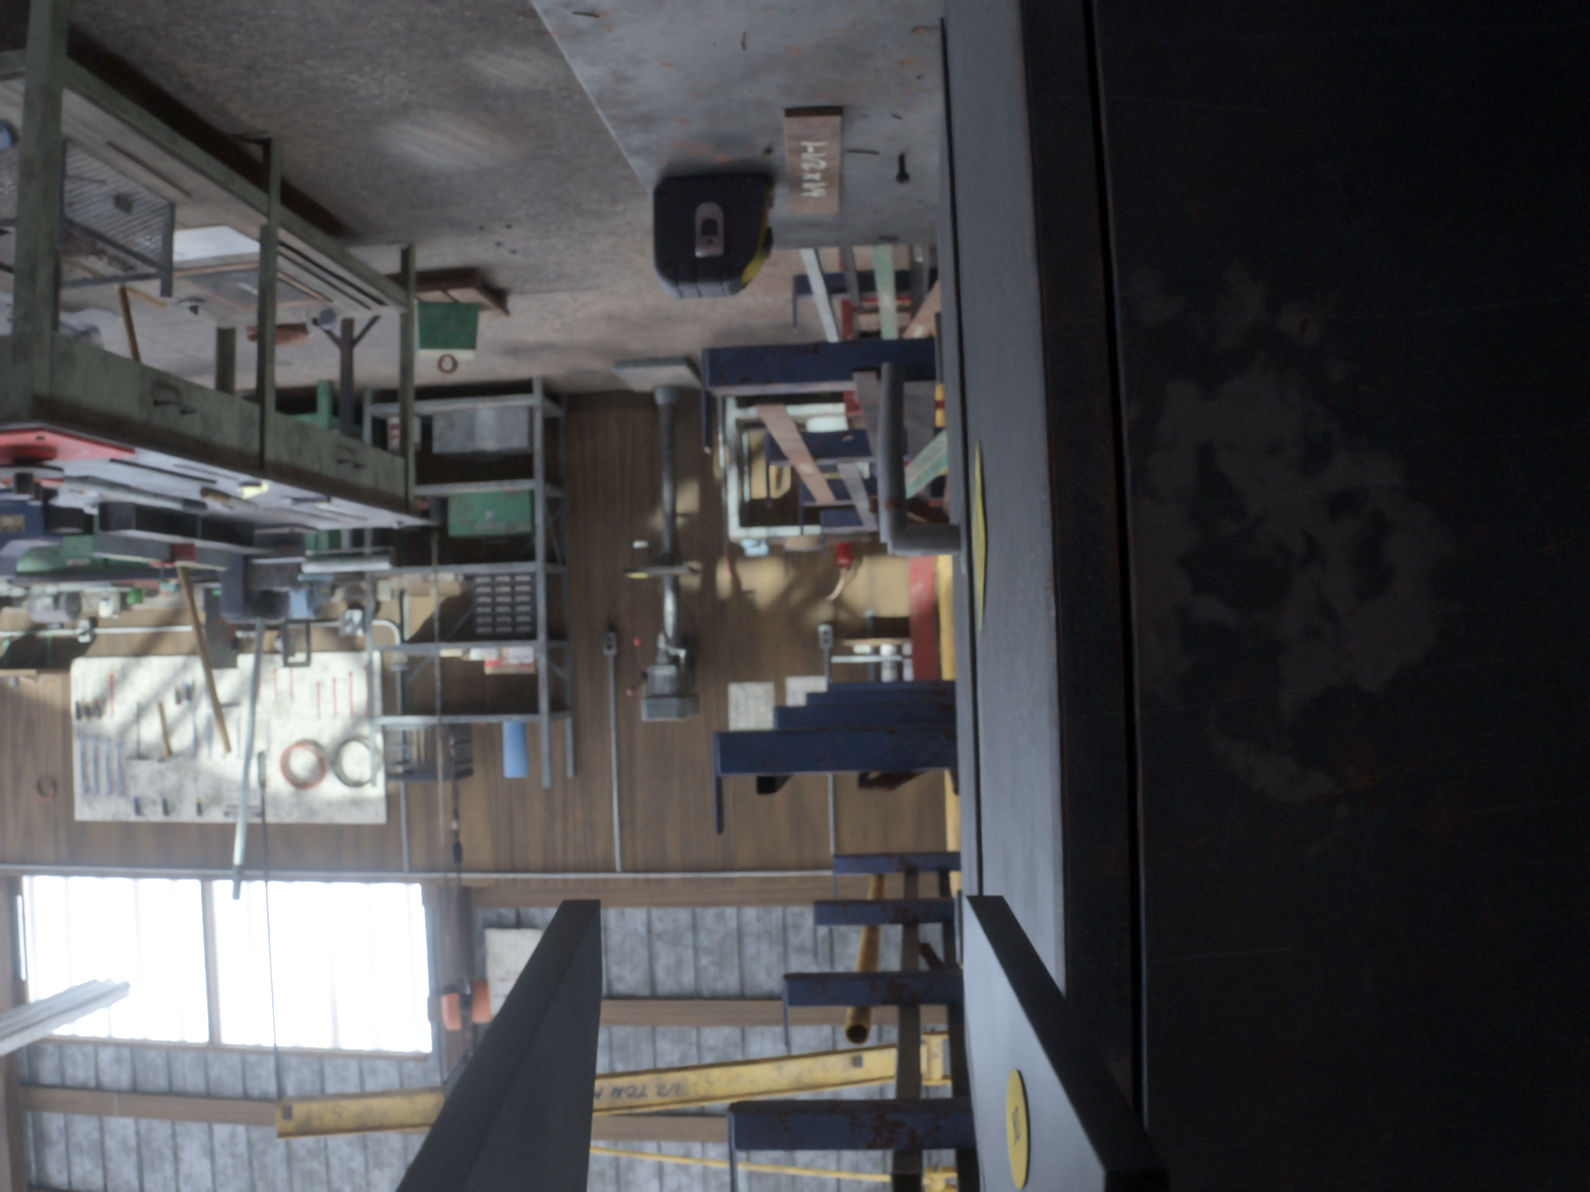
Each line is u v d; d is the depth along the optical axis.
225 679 6.767
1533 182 0.307
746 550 6.330
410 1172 0.088
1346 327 0.309
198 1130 6.879
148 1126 6.901
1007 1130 0.126
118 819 6.776
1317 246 0.310
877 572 6.568
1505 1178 0.295
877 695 2.910
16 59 2.277
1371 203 0.309
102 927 6.977
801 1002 2.229
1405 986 0.300
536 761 6.646
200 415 2.846
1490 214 0.307
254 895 6.919
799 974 2.261
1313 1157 0.299
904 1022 2.120
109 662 6.823
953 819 4.936
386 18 2.623
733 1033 6.695
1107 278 0.325
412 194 3.698
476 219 3.956
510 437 6.557
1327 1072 0.300
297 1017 6.868
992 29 0.394
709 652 6.609
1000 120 0.380
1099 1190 0.089
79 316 4.573
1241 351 0.310
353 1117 4.366
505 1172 0.100
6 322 4.333
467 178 3.599
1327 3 0.313
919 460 2.226
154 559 3.550
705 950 6.727
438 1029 6.816
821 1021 6.627
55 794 6.835
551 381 6.431
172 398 2.728
